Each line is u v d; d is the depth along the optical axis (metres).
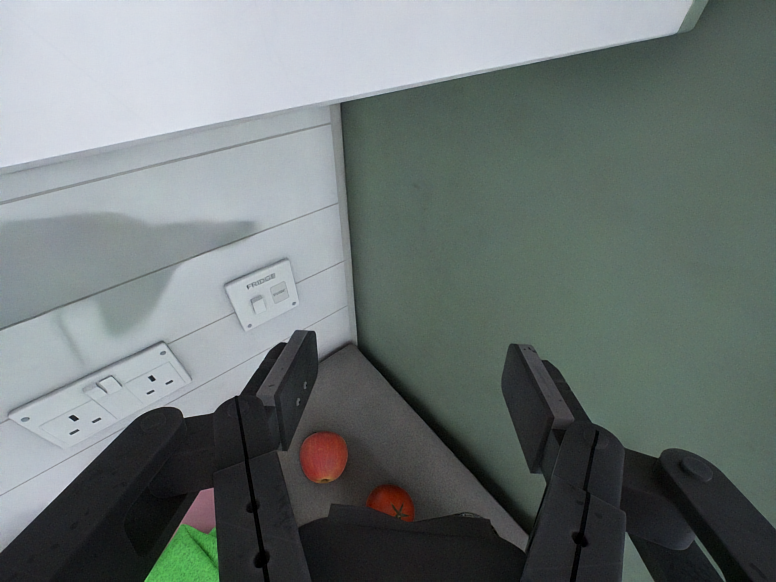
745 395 0.191
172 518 0.079
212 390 0.489
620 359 0.243
